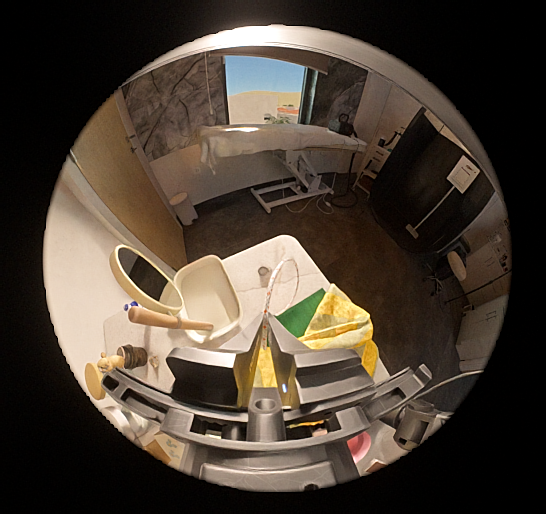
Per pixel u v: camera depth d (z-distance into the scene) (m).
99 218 0.230
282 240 0.326
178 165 0.942
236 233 1.281
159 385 0.139
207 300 0.237
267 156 1.369
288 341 0.068
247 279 0.270
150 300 0.103
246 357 0.054
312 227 1.384
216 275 0.265
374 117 1.201
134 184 0.473
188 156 0.932
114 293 0.257
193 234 1.250
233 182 1.448
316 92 0.815
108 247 0.277
